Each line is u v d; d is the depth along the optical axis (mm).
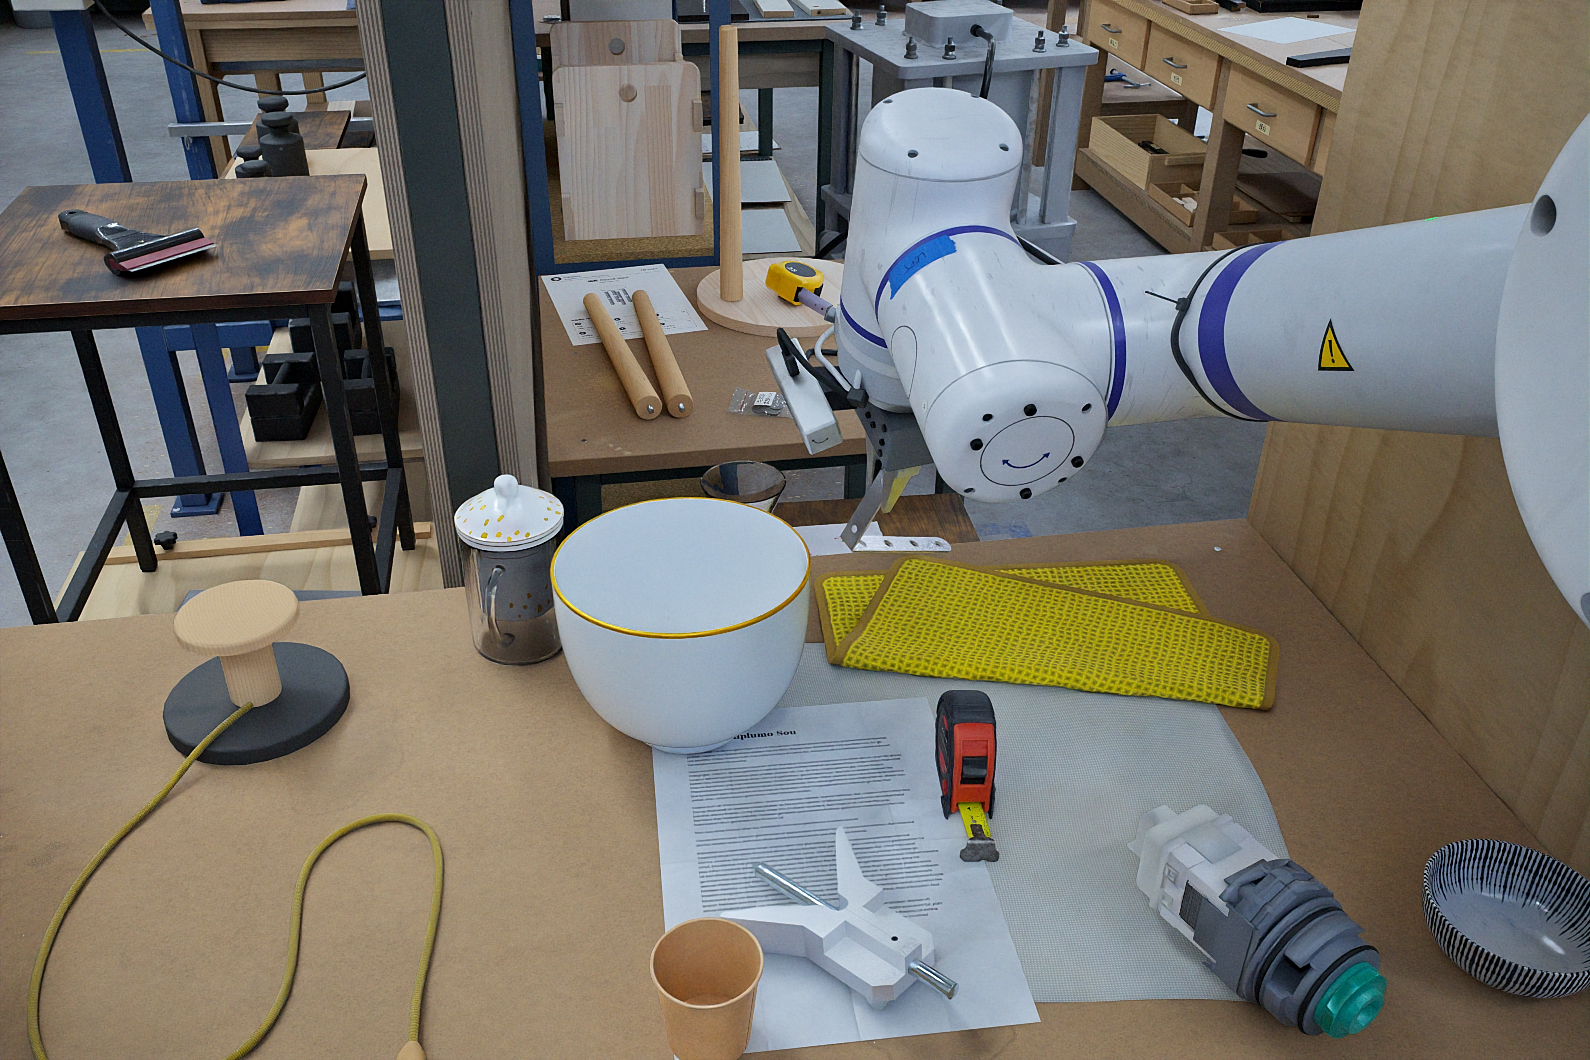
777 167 4130
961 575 1156
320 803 921
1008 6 7508
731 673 879
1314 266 646
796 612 902
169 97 5658
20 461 2973
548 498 1026
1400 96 980
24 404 3211
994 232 799
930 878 865
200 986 790
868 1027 767
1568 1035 769
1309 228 3908
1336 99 2984
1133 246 4208
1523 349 274
